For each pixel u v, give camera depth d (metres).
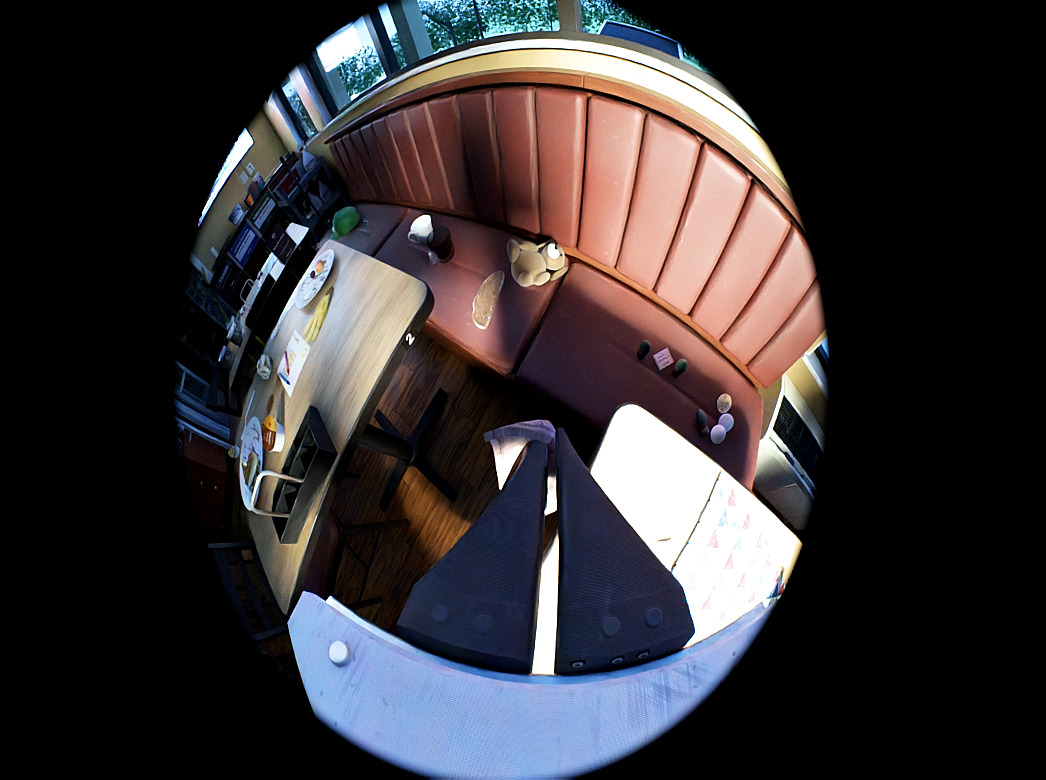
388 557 0.955
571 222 0.637
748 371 0.475
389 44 0.393
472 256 0.793
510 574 0.053
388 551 0.965
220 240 0.904
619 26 1.207
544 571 0.240
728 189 0.248
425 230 0.791
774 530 0.151
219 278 0.908
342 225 1.050
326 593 0.513
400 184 0.923
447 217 0.897
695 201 0.337
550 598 0.228
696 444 0.471
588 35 0.232
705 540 0.197
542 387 0.605
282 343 0.485
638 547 0.051
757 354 0.419
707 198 0.307
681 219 0.403
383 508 1.004
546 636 0.211
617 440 0.271
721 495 0.208
